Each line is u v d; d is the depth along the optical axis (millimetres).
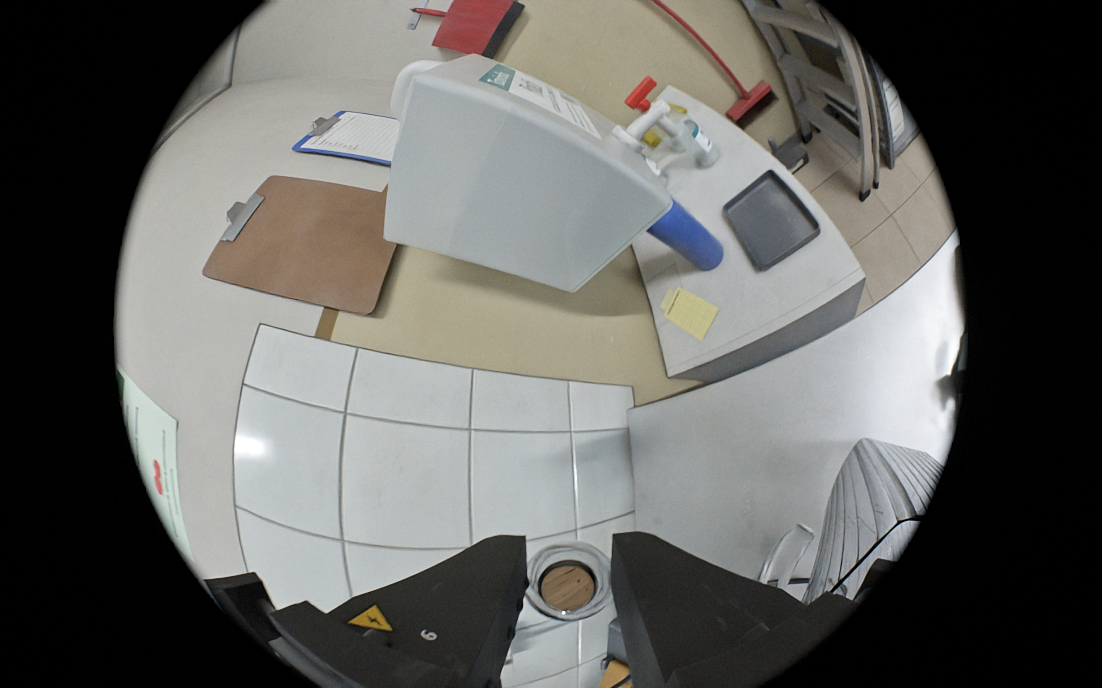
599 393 411
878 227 317
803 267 274
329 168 316
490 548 66
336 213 286
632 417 382
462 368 316
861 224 399
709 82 540
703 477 248
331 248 265
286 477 149
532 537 256
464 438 279
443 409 282
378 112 444
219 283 156
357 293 266
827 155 478
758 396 218
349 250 279
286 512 129
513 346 369
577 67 585
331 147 318
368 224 308
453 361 314
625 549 61
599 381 422
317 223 264
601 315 498
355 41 331
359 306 262
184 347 96
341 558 139
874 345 98
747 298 374
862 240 408
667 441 314
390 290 306
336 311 256
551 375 380
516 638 163
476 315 359
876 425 78
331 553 136
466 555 60
